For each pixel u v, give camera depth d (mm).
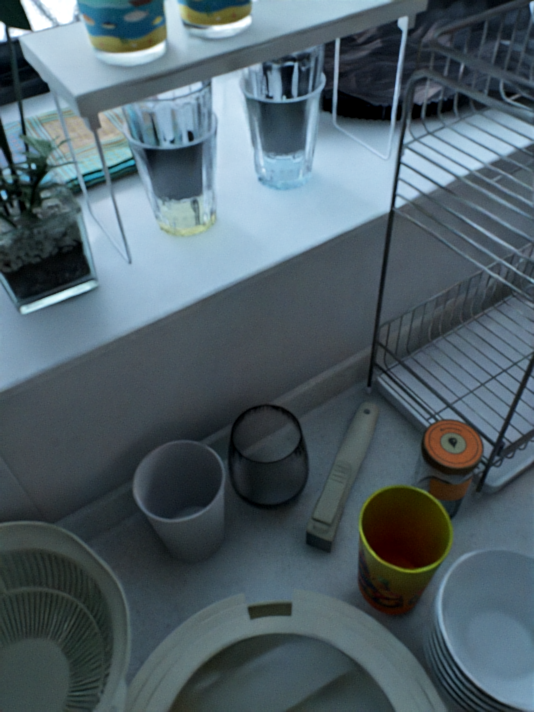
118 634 498
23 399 492
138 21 437
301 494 691
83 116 442
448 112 735
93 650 551
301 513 676
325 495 634
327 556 642
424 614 601
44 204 519
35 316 525
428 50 836
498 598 531
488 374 751
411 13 544
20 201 492
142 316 521
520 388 536
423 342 823
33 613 579
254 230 596
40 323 520
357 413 733
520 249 783
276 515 675
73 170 652
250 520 673
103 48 452
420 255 698
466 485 607
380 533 610
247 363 637
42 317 524
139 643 593
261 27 498
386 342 735
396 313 750
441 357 815
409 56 829
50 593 579
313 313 648
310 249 576
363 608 606
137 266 566
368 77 795
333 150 689
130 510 667
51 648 569
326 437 741
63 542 551
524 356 766
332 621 528
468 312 844
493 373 794
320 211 613
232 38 486
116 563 646
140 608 614
